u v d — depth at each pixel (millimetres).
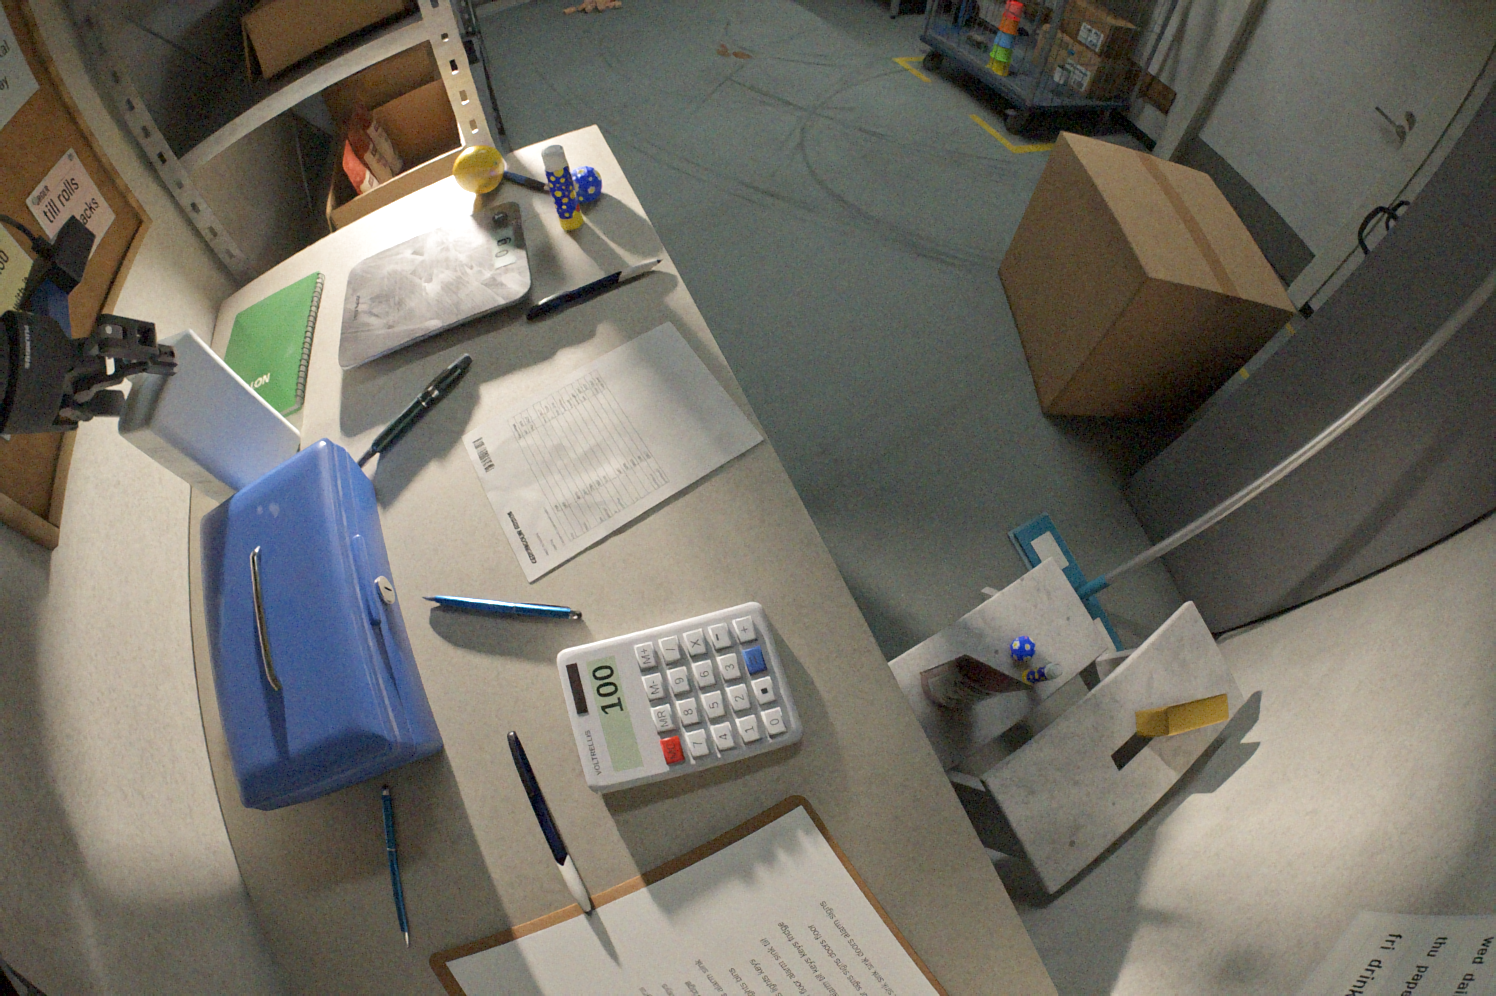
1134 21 1689
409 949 263
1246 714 623
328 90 724
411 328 470
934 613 1133
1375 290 488
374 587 339
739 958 284
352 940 257
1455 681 249
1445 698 249
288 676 272
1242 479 888
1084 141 1080
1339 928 164
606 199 572
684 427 450
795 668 376
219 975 163
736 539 414
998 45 1712
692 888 305
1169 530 1134
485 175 544
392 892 283
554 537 409
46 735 125
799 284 1495
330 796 308
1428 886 114
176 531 375
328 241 559
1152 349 1079
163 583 333
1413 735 261
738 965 282
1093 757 558
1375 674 407
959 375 1387
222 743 308
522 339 486
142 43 255
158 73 316
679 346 485
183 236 442
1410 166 865
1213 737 558
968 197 1713
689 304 506
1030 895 557
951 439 1307
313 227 851
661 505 423
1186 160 1950
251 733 251
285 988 219
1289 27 1067
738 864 314
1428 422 454
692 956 283
